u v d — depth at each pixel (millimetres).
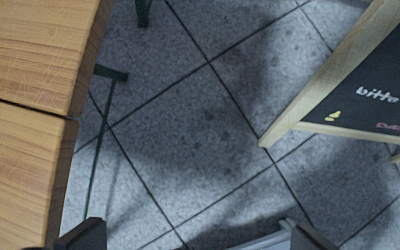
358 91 475
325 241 95
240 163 939
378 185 917
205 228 935
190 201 939
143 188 946
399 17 270
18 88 182
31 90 181
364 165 922
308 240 101
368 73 411
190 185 942
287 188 931
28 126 181
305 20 947
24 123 181
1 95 183
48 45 182
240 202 935
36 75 182
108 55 968
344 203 920
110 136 956
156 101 956
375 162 921
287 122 675
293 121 662
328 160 928
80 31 182
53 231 190
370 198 917
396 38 314
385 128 622
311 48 943
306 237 105
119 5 974
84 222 113
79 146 959
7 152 181
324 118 628
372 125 619
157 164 948
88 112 962
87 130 960
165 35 963
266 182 934
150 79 959
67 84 181
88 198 839
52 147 179
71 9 183
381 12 272
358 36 324
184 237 936
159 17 967
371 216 914
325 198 924
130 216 944
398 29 297
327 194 924
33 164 179
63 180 195
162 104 955
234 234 931
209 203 937
